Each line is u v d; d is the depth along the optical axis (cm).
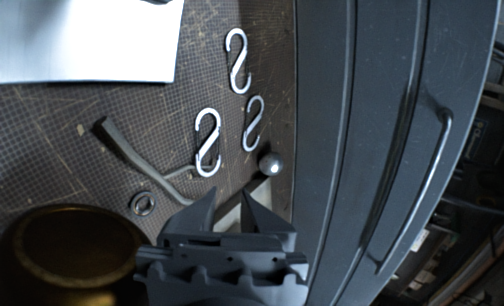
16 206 13.3
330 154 44.9
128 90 19.3
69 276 9.4
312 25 35.0
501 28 170.2
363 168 40.9
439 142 25.9
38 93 13.1
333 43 34.3
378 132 35.9
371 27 28.9
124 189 21.8
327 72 37.5
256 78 33.2
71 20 12.5
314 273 67.8
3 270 7.4
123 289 10.7
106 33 15.0
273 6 31.0
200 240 10.1
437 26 22.3
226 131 31.6
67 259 10.5
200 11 22.3
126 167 21.4
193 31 22.6
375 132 36.3
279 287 8.9
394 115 32.7
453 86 24.3
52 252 10.3
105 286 10.1
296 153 51.0
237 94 31.1
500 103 205.5
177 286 8.6
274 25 32.6
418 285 394.9
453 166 28.4
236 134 33.5
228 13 25.3
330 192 49.2
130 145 21.1
